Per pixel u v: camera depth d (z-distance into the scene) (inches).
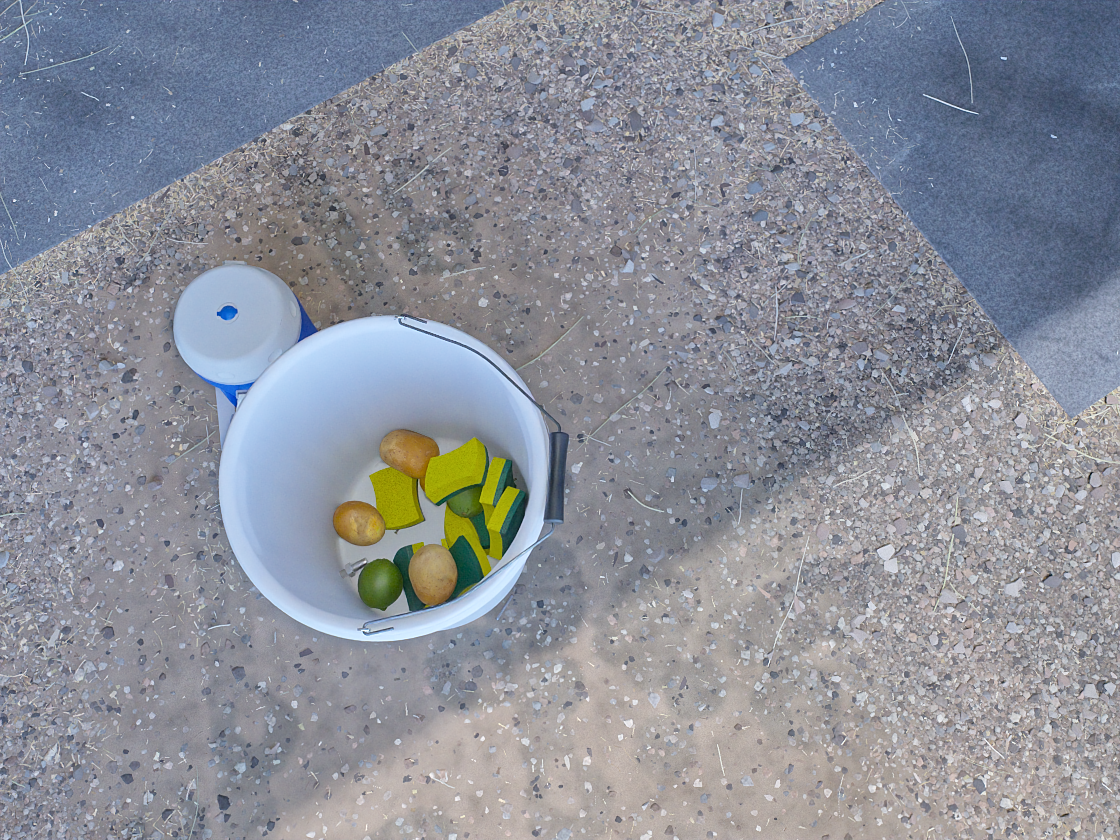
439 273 61.93
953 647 55.80
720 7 67.31
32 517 57.78
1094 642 55.67
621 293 61.59
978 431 59.21
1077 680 55.32
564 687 55.16
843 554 57.21
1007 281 61.72
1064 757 54.22
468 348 42.62
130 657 55.58
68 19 66.86
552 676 55.32
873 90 65.42
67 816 53.33
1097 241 62.47
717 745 54.30
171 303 61.40
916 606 56.42
